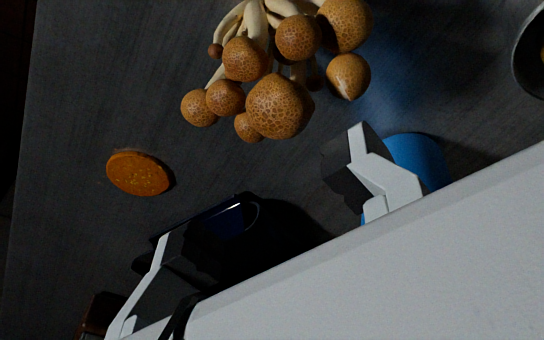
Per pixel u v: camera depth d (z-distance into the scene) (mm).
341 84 210
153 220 422
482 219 76
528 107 298
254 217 390
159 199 399
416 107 306
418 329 71
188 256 152
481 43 269
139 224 429
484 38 266
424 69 285
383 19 263
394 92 299
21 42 1395
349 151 127
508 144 322
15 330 634
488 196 78
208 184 380
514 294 65
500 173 80
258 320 94
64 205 418
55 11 278
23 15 1328
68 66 306
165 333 108
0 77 1499
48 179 393
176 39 284
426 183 278
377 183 110
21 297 560
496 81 286
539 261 66
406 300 76
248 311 98
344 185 129
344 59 210
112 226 435
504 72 281
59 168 381
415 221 84
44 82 318
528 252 68
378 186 109
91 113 334
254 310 97
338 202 382
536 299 63
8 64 1458
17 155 1765
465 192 82
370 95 302
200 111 233
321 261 93
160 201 401
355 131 131
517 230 71
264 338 90
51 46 296
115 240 452
